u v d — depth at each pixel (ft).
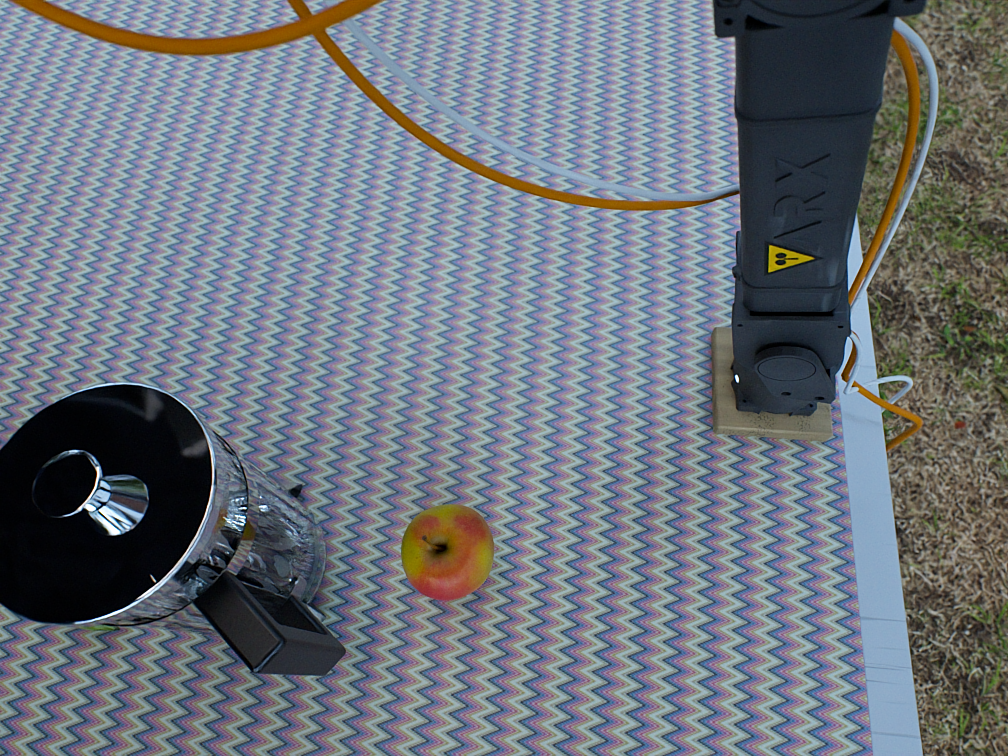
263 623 1.065
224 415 1.774
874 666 1.471
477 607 1.554
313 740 1.461
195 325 1.885
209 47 0.681
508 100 2.154
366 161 2.084
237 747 1.463
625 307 1.840
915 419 1.648
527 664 1.500
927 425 4.163
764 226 1.038
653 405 1.726
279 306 1.896
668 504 1.625
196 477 1.018
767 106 0.835
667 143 2.055
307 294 1.907
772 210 1.002
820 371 1.315
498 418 1.733
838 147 0.873
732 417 1.652
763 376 1.376
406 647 1.527
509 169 2.045
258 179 2.078
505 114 2.131
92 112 2.224
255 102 2.205
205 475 1.019
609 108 2.120
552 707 1.463
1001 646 3.653
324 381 1.798
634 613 1.531
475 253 1.932
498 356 1.802
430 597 1.465
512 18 2.299
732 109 2.095
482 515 1.637
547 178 2.024
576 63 2.203
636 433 1.699
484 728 1.454
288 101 2.200
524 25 2.283
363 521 1.645
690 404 1.722
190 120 2.189
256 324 1.877
